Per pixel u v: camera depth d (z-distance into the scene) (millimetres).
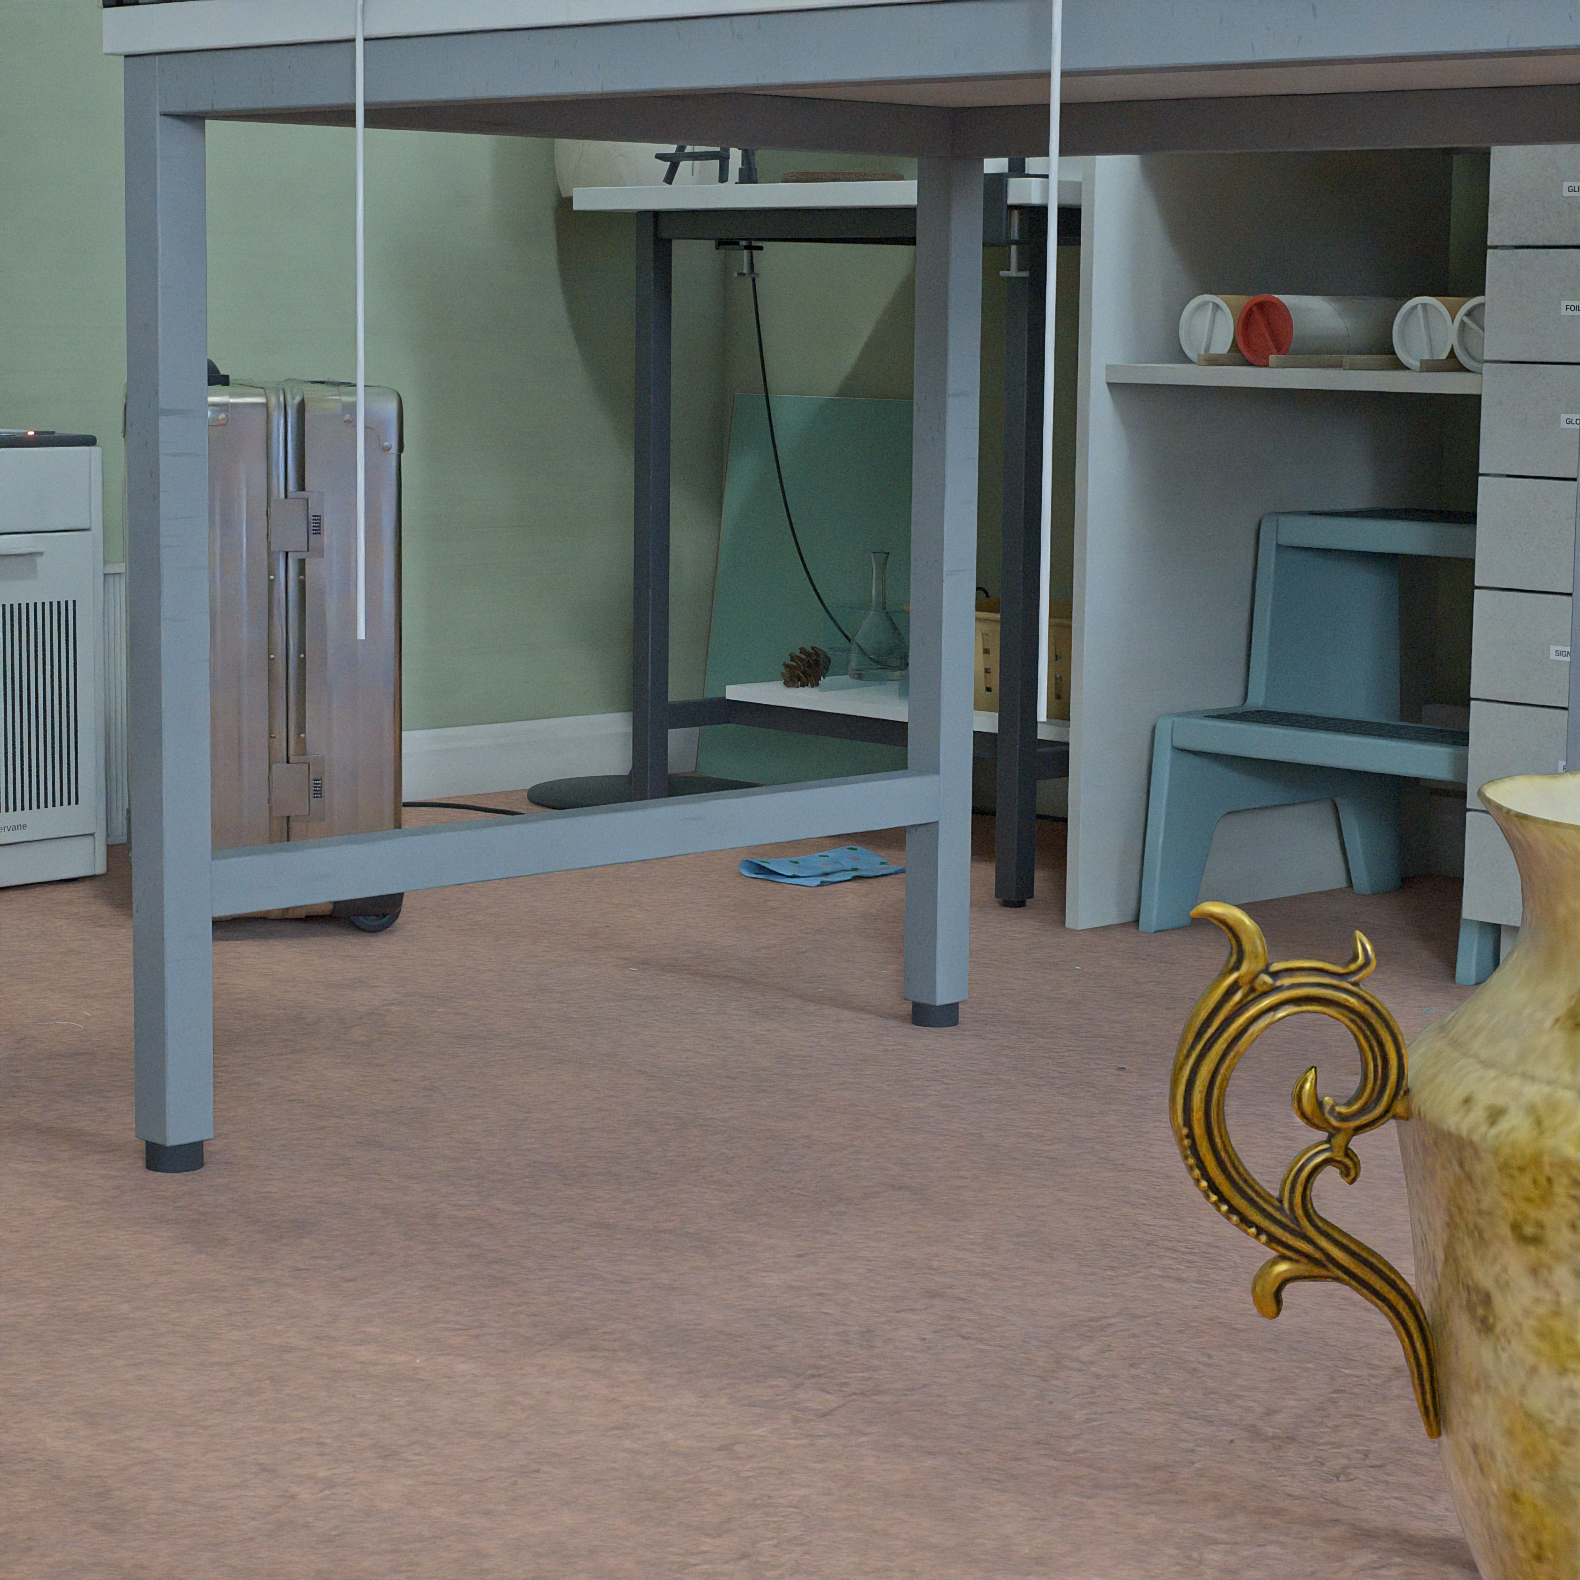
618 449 4723
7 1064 2951
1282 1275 1257
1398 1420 2051
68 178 4120
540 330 4613
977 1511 1887
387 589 3513
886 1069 2975
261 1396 2069
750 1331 2212
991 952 3520
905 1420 2040
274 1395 2071
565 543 4678
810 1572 1793
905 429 4574
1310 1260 1258
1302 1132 2766
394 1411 2044
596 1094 2868
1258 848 3835
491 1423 2025
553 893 3837
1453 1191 1221
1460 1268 1228
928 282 3076
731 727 4777
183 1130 2590
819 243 4685
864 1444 1996
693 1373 2124
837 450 4659
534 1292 2293
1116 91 2789
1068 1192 2570
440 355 4508
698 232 4045
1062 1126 2776
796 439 4713
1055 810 4450
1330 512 3727
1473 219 3955
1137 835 3699
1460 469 3994
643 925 3647
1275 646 3733
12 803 3782
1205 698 3750
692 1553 1818
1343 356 3541
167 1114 2580
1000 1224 2478
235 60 2422
